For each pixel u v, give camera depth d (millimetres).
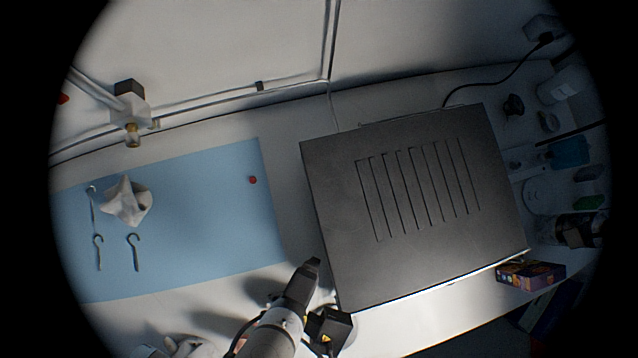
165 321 565
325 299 607
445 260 495
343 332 353
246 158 643
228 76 503
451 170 526
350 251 483
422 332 612
